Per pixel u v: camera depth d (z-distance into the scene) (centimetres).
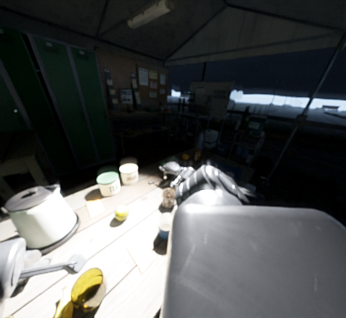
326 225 10.7
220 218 11.1
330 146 214.3
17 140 100.4
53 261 44.0
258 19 167.4
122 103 246.8
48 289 38.0
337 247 9.1
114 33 193.2
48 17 152.8
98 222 58.1
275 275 7.6
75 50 151.1
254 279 7.4
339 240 9.6
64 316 31.6
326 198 195.8
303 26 144.0
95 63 168.8
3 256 14.4
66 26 168.9
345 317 6.2
